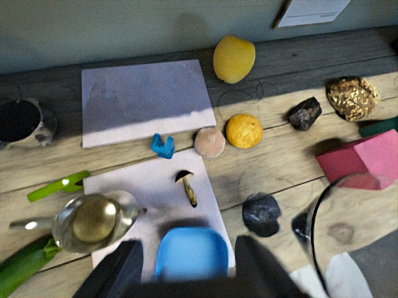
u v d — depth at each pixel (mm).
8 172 241
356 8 379
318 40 414
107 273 66
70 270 214
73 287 209
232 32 346
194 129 296
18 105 234
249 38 375
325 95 359
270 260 73
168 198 255
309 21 362
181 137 290
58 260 216
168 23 290
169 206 252
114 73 306
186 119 294
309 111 288
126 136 271
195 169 274
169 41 324
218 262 223
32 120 231
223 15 304
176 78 319
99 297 56
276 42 394
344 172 263
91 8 237
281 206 272
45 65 299
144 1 248
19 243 217
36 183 241
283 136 315
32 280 207
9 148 239
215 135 256
